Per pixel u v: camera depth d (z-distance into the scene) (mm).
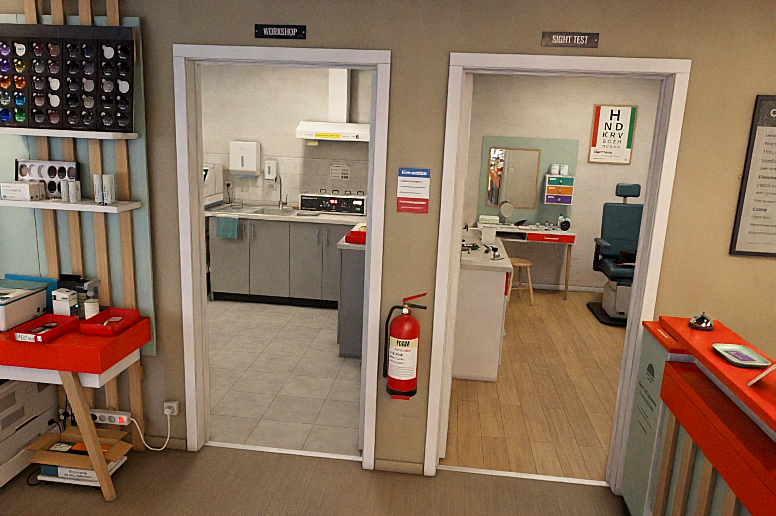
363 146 5870
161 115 2768
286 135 5936
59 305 2795
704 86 2472
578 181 6429
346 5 2567
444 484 2932
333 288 5563
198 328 3024
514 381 4185
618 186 5837
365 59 2593
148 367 3066
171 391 3081
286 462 3063
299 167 5983
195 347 3010
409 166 2686
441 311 2803
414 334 2700
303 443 3252
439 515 2695
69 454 2751
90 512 2612
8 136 2831
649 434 2478
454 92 2580
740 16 2400
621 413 2869
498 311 4050
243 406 3645
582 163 6383
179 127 2756
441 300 2791
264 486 2853
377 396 2952
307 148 5940
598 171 6382
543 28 2496
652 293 2670
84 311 2871
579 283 6669
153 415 3125
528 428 3526
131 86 2604
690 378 2141
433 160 2668
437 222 2727
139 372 3016
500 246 4677
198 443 3131
